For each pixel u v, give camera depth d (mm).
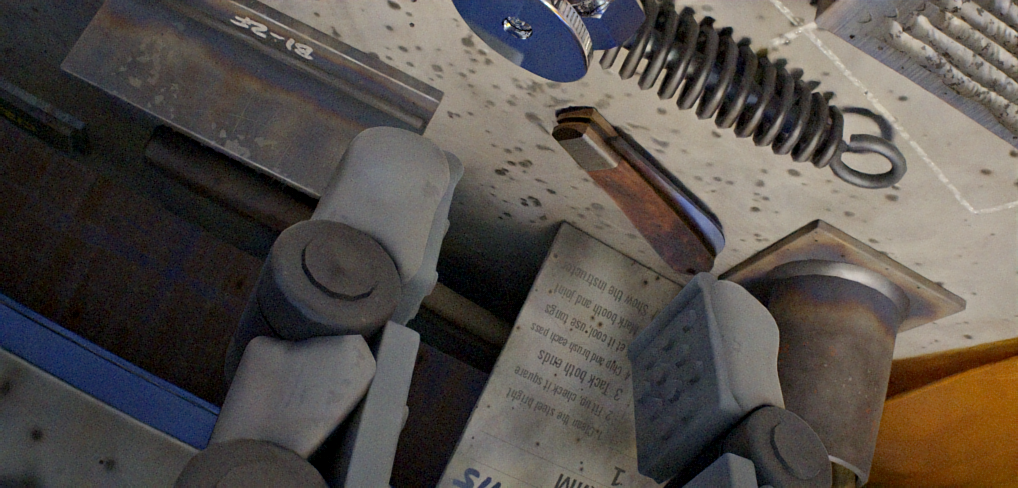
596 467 412
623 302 420
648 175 335
